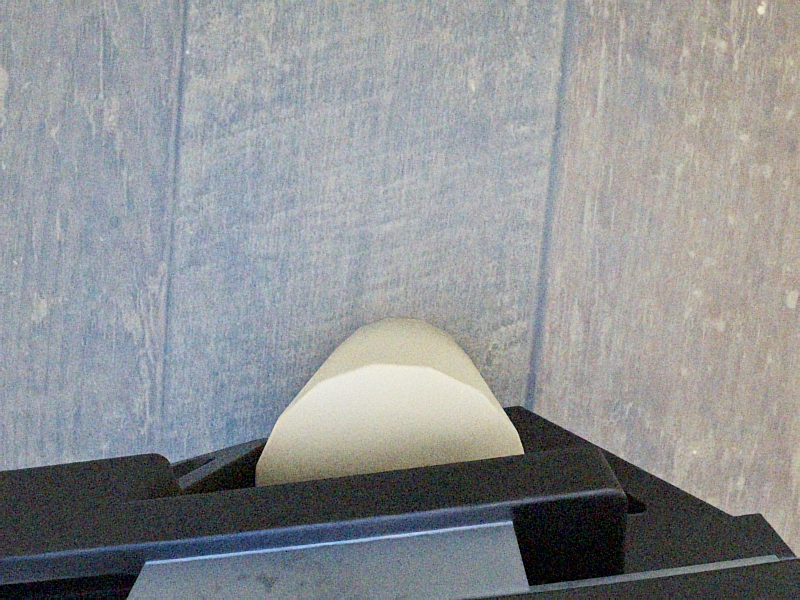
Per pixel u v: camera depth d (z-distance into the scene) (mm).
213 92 154
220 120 155
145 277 159
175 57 154
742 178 154
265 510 56
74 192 157
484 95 154
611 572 56
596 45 152
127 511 59
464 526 53
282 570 51
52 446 164
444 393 86
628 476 85
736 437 161
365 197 156
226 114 155
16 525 59
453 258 157
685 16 151
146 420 163
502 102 154
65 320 161
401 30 152
